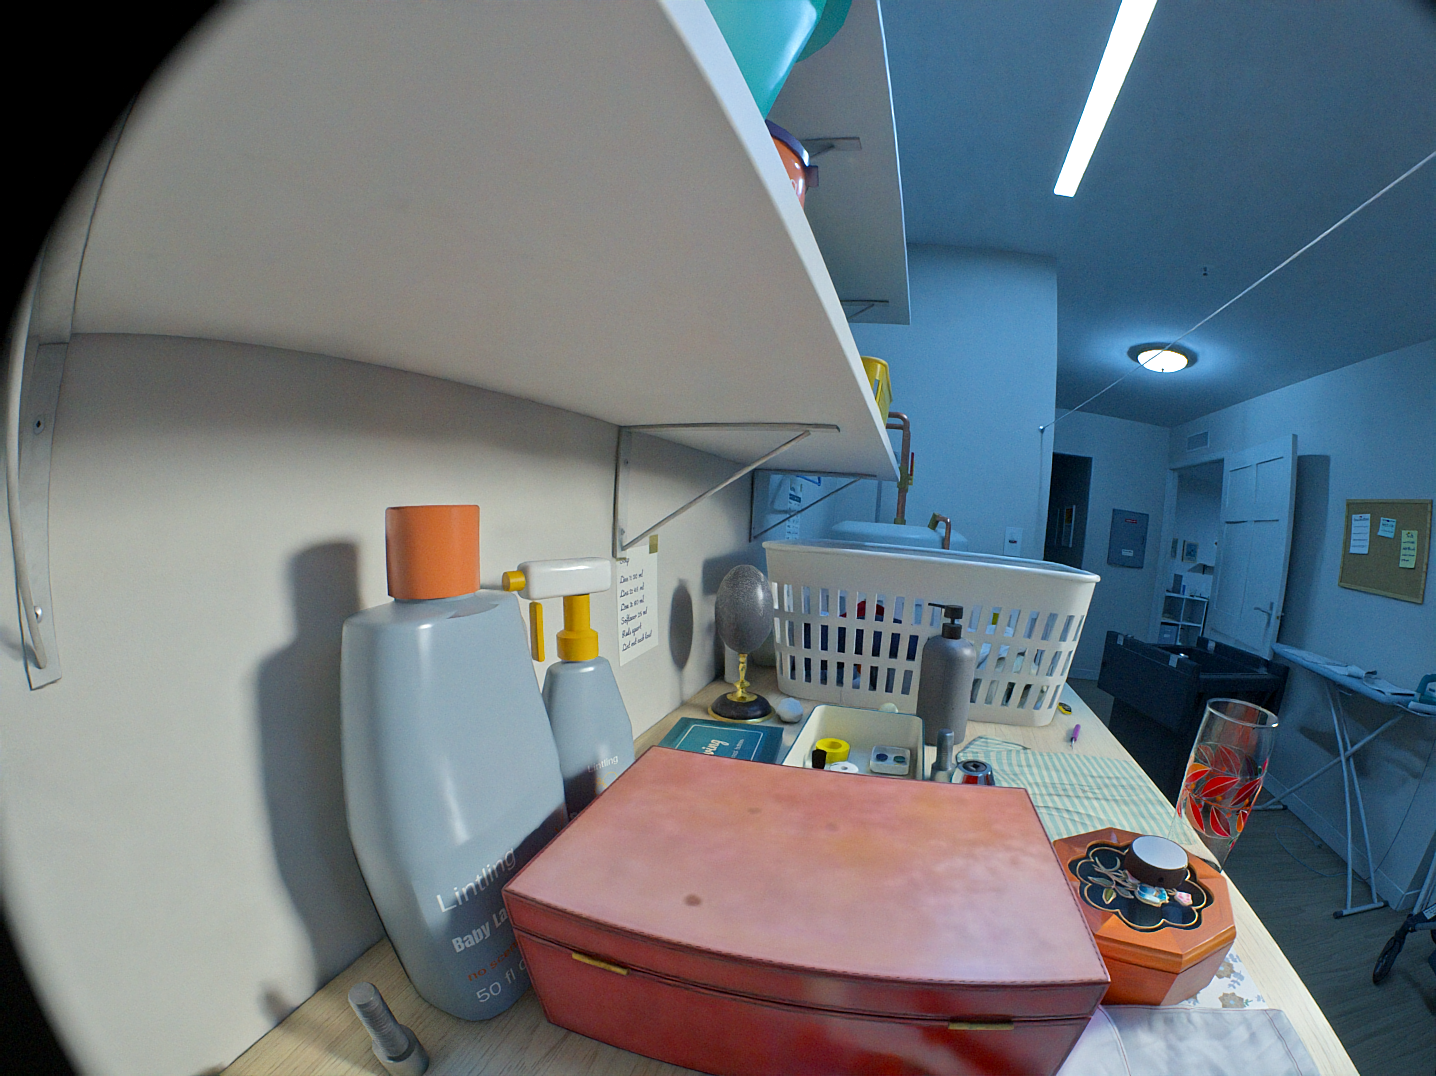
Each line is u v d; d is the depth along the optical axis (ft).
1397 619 4.674
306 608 0.674
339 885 0.711
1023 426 6.093
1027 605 2.420
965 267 5.771
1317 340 5.048
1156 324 6.705
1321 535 6.587
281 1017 0.448
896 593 2.543
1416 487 4.149
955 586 2.471
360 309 0.471
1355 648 5.621
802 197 0.841
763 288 0.607
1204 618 20.157
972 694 2.839
